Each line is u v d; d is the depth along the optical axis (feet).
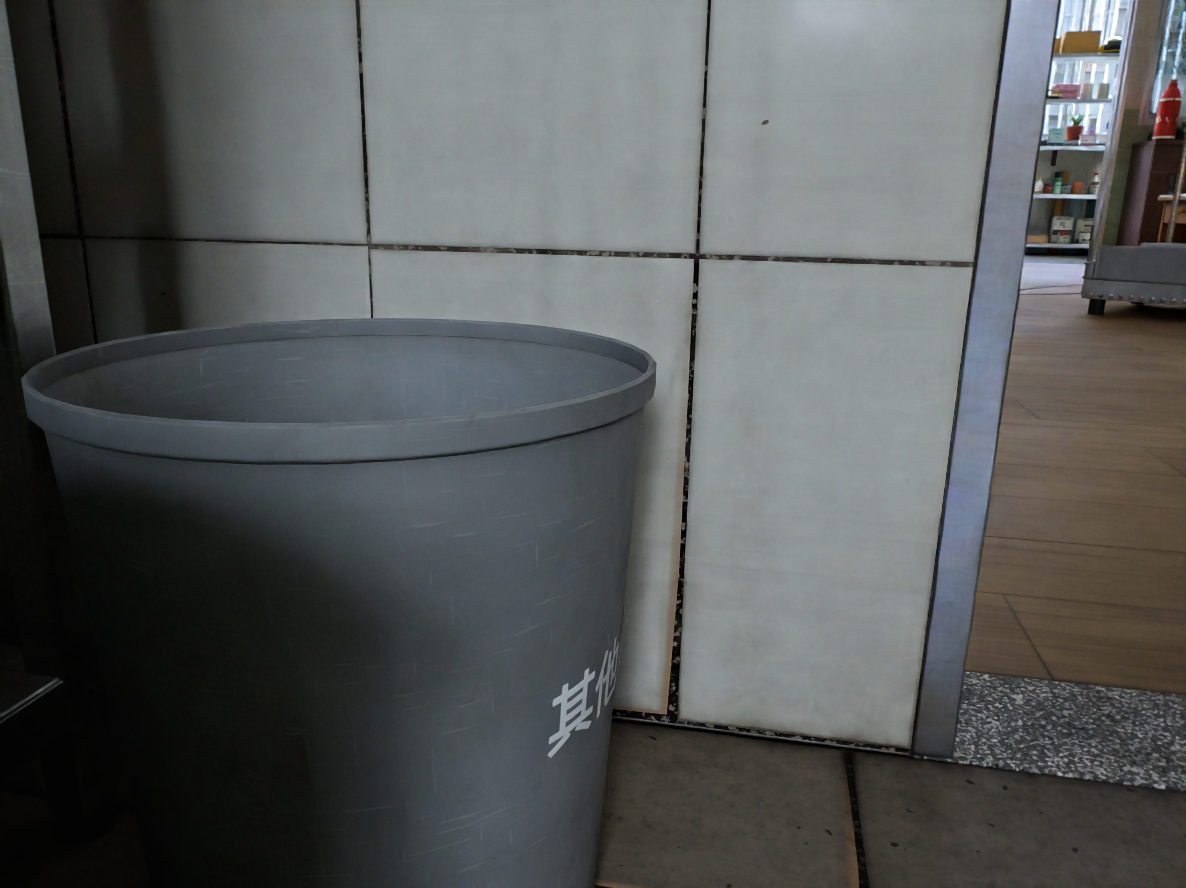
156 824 1.050
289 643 0.888
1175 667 2.185
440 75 1.648
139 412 1.281
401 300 1.777
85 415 0.846
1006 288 1.551
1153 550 2.951
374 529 0.861
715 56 1.548
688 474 1.757
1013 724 1.928
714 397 1.702
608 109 1.605
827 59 1.515
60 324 1.946
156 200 1.825
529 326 1.501
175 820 1.016
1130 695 2.054
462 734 0.975
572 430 0.932
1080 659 2.215
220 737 0.938
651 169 1.617
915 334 1.601
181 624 0.902
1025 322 9.123
